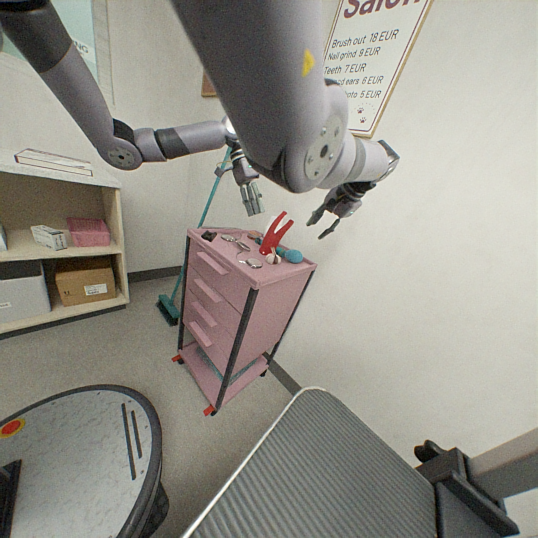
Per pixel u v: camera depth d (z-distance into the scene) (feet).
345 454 0.689
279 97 0.387
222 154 3.706
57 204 3.298
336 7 2.013
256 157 0.555
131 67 3.109
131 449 1.770
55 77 1.012
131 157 1.525
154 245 4.989
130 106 3.343
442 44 1.566
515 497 1.775
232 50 0.318
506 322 1.626
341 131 0.570
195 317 2.688
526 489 0.553
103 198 3.677
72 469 1.562
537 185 1.389
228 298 2.029
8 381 2.555
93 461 1.637
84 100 1.138
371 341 2.450
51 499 1.405
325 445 0.696
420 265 1.963
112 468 1.635
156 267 5.360
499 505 0.601
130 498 1.524
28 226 3.181
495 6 1.350
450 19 1.508
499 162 1.490
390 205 2.041
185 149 1.642
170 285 5.461
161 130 1.542
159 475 1.989
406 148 1.861
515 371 1.640
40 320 3.123
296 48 0.331
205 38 0.313
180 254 5.711
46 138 2.869
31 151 2.604
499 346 1.681
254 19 0.283
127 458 1.715
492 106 1.458
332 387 2.991
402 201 1.964
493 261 1.614
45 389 2.605
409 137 1.830
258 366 3.659
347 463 0.665
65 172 2.469
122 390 2.170
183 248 5.641
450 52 1.546
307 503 0.548
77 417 1.853
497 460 0.605
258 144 0.497
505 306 1.614
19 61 2.443
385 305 2.260
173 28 3.212
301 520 0.515
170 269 5.708
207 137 1.623
